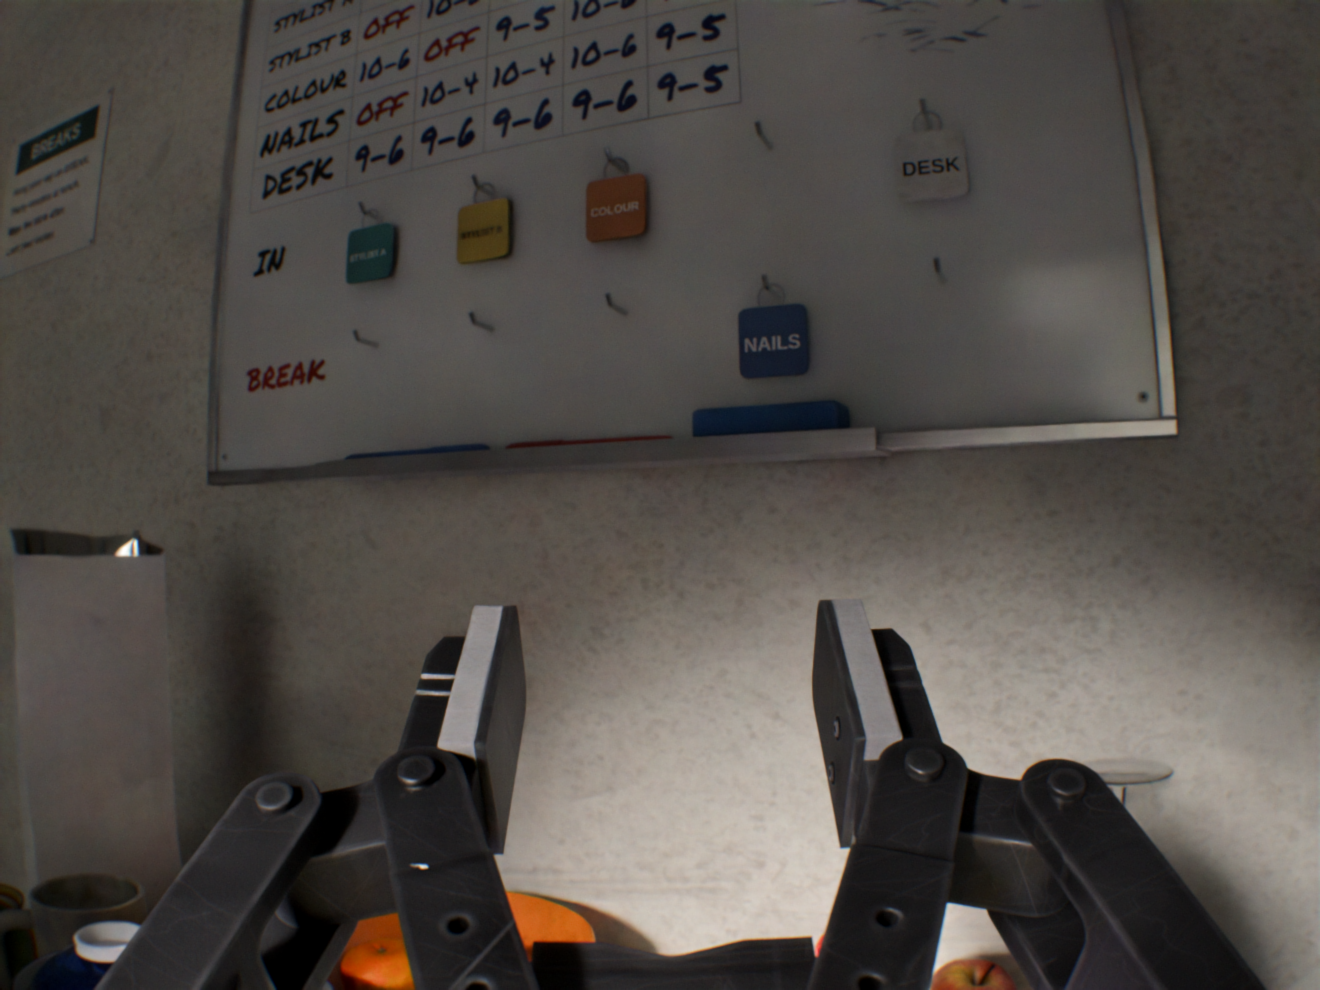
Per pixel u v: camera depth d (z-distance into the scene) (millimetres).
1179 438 584
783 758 681
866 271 661
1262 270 563
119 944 474
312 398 853
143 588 671
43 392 1056
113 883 587
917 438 638
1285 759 542
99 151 1037
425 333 805
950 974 534
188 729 923
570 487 758
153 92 1005
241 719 891
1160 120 592
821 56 679
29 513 1058
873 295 659
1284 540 552
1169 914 99
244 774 888
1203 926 96
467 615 790
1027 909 122
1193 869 562
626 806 727
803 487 685
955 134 624
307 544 863
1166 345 574
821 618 163
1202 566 574
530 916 695
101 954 444
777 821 680
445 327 797
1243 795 552
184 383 943
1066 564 611
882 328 655
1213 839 558
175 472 942
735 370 696
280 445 866
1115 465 601
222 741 902
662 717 719
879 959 93
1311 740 536
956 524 642
